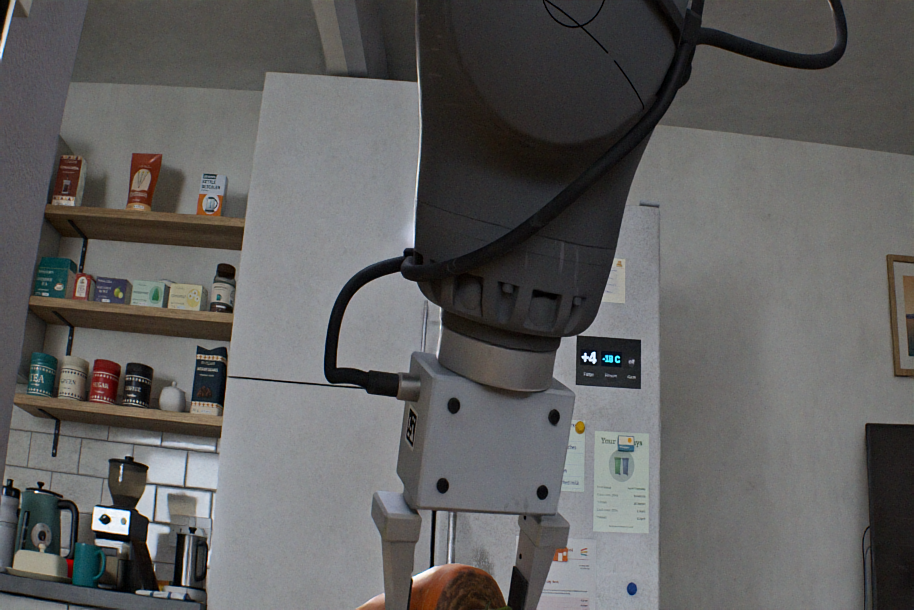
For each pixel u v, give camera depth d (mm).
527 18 332
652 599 2188
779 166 3309
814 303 3184
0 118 612
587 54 338
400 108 2530
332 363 401
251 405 2256
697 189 3237
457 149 383
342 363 2319
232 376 2274
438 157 392
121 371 2785
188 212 2959
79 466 2677
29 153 663
